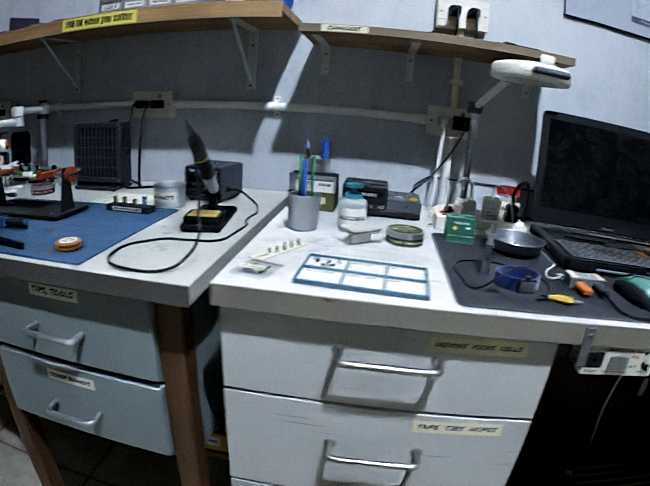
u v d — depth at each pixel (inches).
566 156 33.41
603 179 33.16
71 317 22.40
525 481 35.15
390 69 37.85
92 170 38.40
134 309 21.62
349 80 38.59
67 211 28.97
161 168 43.26
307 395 22.75
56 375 24.15
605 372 19.92
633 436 44.83
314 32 30.76
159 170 43.36
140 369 22.93
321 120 40.10
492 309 19.94
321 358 21.88
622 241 32.59
